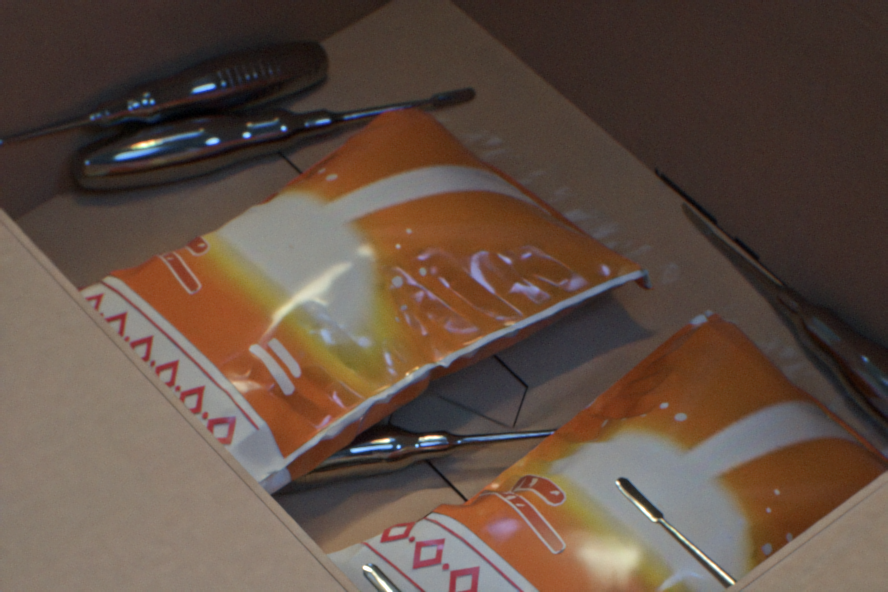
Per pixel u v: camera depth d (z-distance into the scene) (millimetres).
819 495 981
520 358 1101
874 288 1061
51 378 857
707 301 1118
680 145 1127
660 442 981
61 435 841
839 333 1078
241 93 1157
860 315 1083
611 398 1043
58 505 820
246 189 1159
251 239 1041
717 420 995
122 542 814
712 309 1115
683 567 946
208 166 1150
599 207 1150
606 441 993
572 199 1153
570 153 1169
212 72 1149
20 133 1111
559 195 1154
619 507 957
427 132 1115
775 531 969
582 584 940
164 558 812
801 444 999
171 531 820
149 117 1139
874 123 991
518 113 1184
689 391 1008
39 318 875
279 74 1167
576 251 1062
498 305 1051
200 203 1155
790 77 1021
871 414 1066
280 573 815
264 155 1171
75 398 853
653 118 1132
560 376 1095
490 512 964
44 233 1146
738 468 977
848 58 979
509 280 1053
